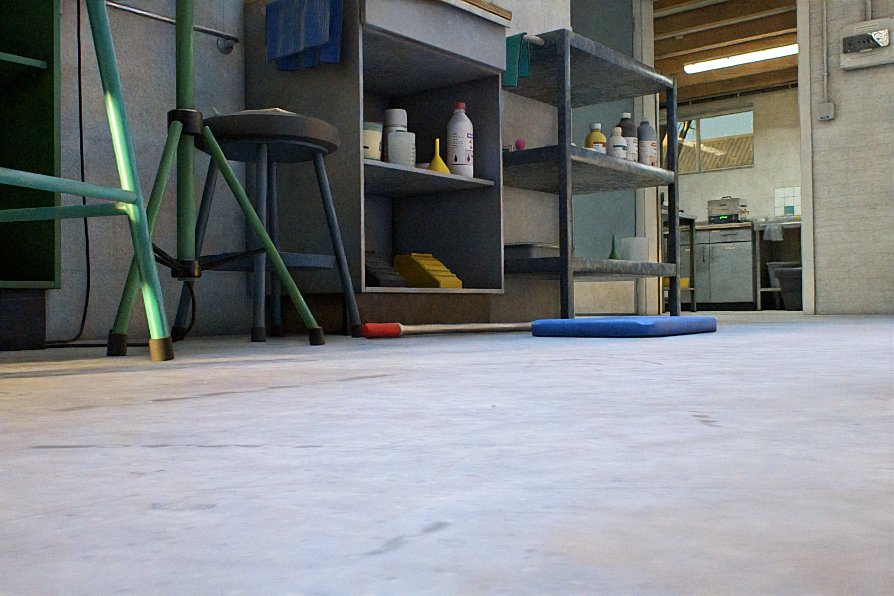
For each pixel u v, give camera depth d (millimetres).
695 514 251
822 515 248
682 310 9504
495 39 2416
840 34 4792
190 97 1432
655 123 6154
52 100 1448
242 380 758
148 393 648
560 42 2593
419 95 2645
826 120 4907
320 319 2491
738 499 269
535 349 1255
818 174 4932
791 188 9287
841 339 1472
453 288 2285
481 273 2494
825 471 313
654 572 197
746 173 9599
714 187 9826
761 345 1291
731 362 916
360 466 334
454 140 2413
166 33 2126
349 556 212
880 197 4729
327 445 387
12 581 196
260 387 687
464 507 263
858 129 4801
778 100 9385
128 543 227
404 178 2311
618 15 5591
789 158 9309
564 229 2581
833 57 4885
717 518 246
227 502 274
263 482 306
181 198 1423
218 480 310
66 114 1928
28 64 1434
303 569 202
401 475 315
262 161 1775
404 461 344
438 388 658
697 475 308
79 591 188
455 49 2279
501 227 2453
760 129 9505
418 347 1370
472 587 188
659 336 1689
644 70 2981
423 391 636
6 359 1162
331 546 222
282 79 2204
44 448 389
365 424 457
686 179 10035
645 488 287
